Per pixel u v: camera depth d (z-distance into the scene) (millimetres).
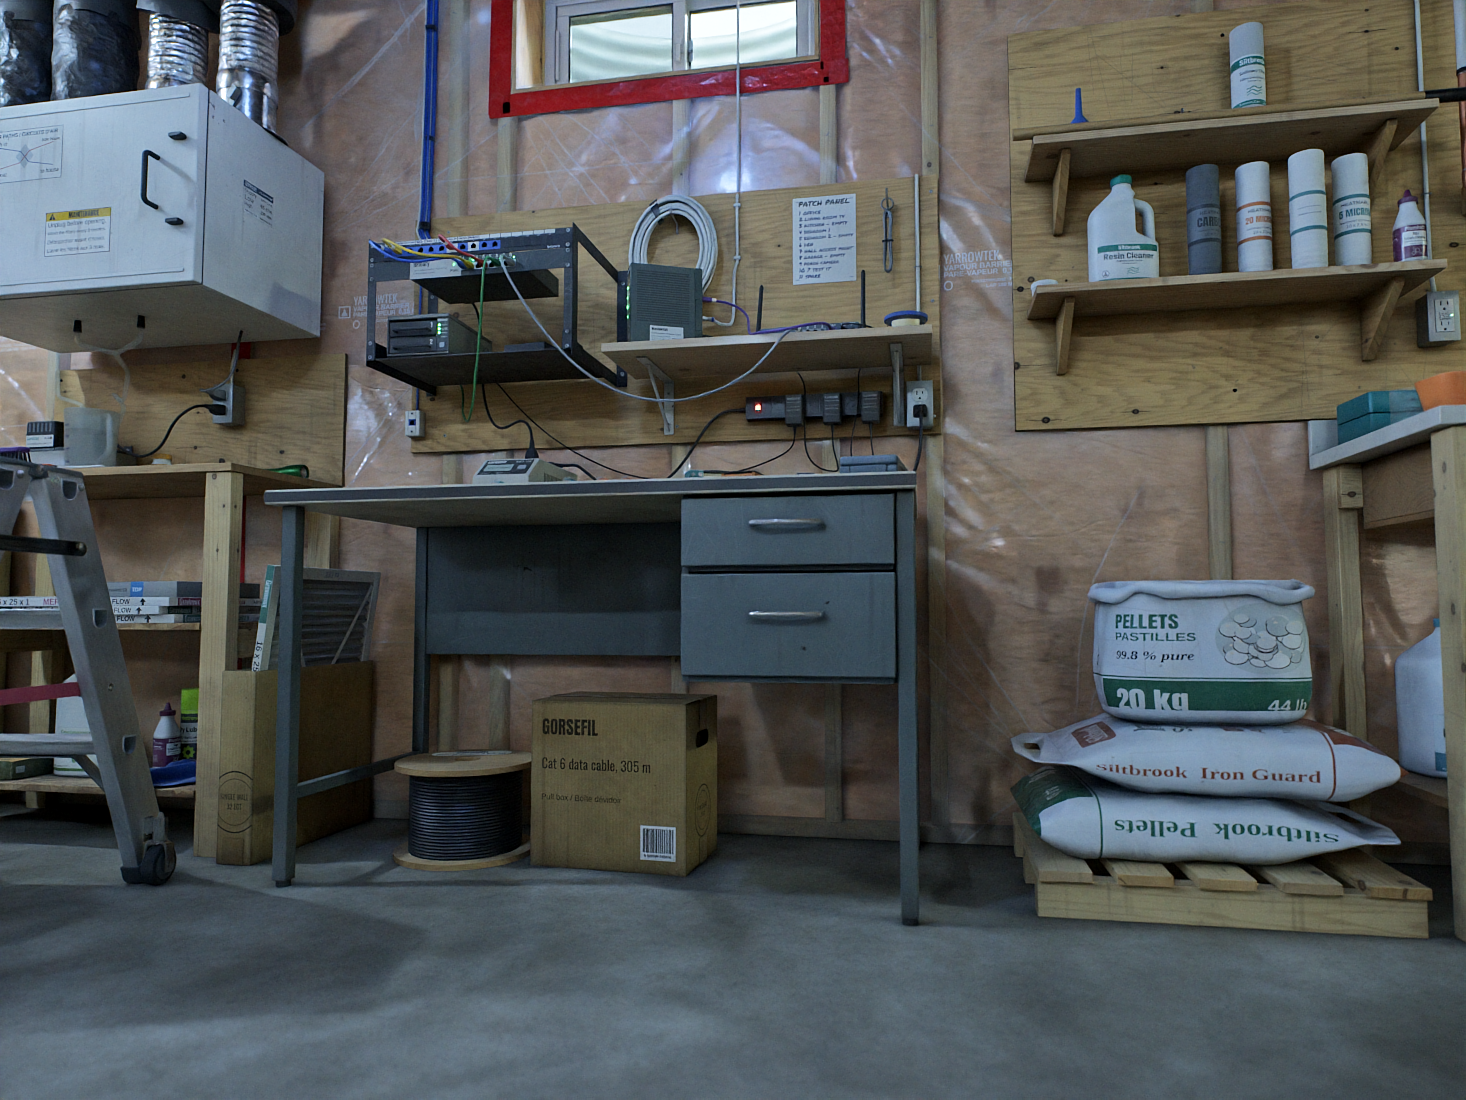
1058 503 2096
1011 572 2108
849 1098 1004
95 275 2039
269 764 1978
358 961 1397
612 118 2347
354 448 2429
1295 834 1552
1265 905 1530
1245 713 1659
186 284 2018
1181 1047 1119
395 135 2470
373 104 2493
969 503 2140
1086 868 1592
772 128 2269
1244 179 1931
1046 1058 1092
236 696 1947
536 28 2540
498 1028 1173
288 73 2541
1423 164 1964
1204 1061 1084
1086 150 1978
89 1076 1054
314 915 1608
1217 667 1664
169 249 2009
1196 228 1933
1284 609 1665
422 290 2399
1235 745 1584
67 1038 1148
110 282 2032
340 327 2466
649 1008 1231
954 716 2116
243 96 2213
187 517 2508
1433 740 1691
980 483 2134
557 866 1903
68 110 2080
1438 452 1522
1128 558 2065
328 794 2172
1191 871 1578
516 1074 1057
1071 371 2082
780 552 1611
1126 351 2063
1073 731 1843
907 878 1550
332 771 2187
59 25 2279
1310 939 1482
